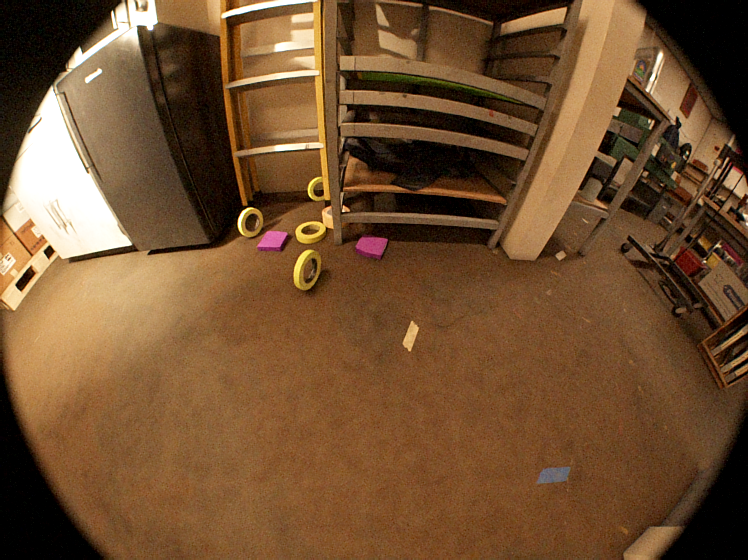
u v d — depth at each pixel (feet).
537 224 2.360
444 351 1.859
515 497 1.051
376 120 2.671
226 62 1.540
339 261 2.528
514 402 1.550
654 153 4.085
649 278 3.066
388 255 2.651
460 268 2.592
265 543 0.796
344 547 0.856
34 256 1.661
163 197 1.814
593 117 1.281
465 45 2.009
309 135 2.818
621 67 0.808
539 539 0.803
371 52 2.129
